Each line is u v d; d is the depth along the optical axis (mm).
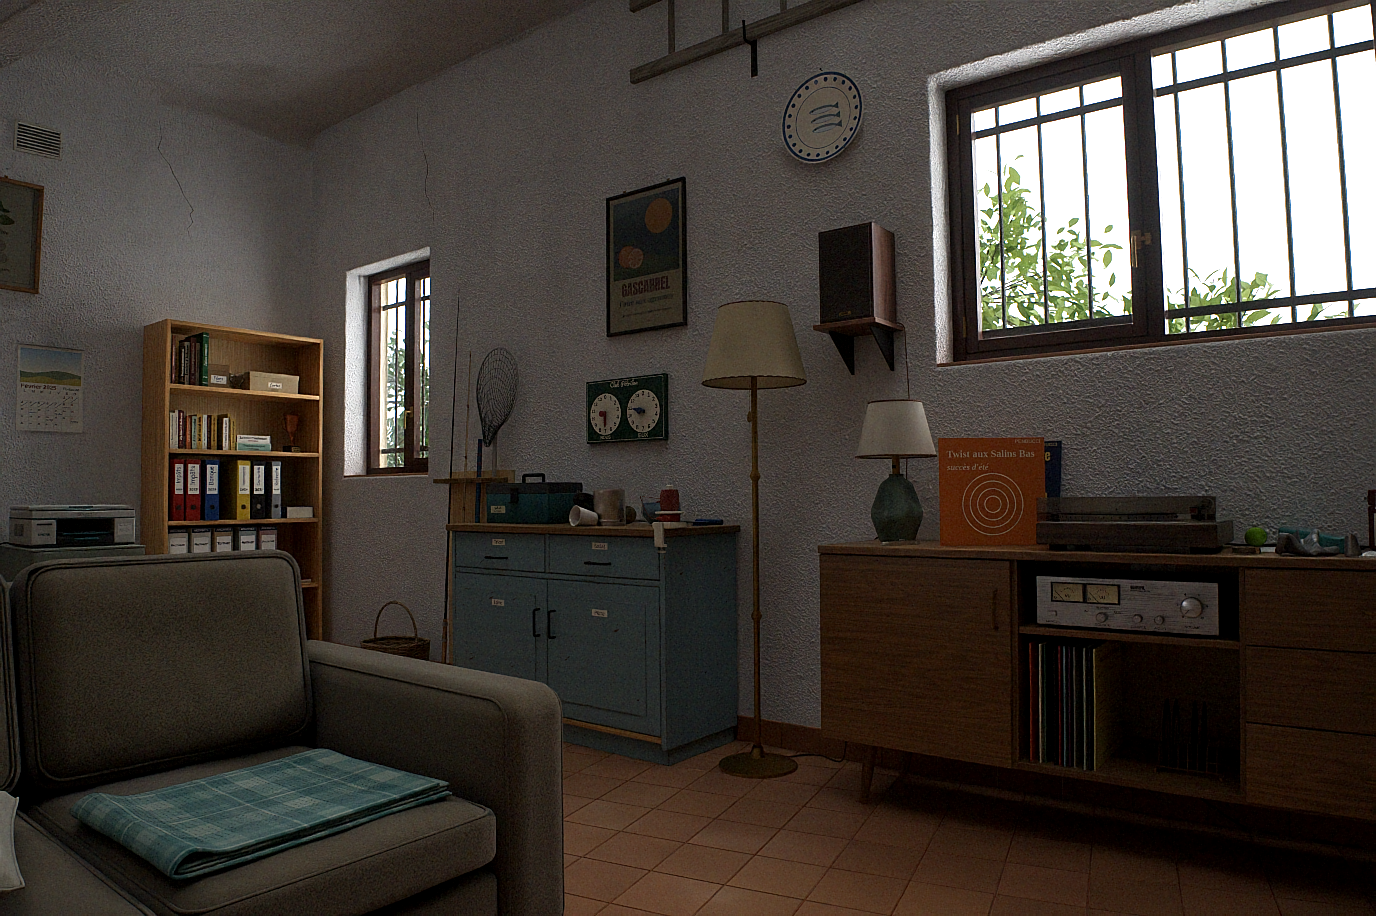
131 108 4612
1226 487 2428
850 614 2628
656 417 3665
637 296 3765
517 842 1514
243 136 5103
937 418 2956
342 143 5244
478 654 3660
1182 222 2736
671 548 3105
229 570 1748
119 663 1555
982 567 2390
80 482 4391
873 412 2787
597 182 3939
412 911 1364
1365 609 1860
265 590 1789
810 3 3226
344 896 1238
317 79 4711
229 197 5034
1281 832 2308
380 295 5309
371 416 5241
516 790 1517
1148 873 2113
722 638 3328
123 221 4578
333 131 5312
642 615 3123
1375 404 2216
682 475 3608
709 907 1998
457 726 1571
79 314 4405
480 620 3656
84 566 1569
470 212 4479
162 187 4738
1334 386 2274
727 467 3473
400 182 4862
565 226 4055
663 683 3065
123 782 1542
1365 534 2224
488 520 3888
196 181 4885
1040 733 2323
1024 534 2588
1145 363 2565
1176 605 2128
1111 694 2381
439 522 4570
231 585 1739
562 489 3749
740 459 3437
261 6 3968
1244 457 2402
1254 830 2348
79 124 4409
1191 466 2484
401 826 1360
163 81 4661
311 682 1873
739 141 3473
